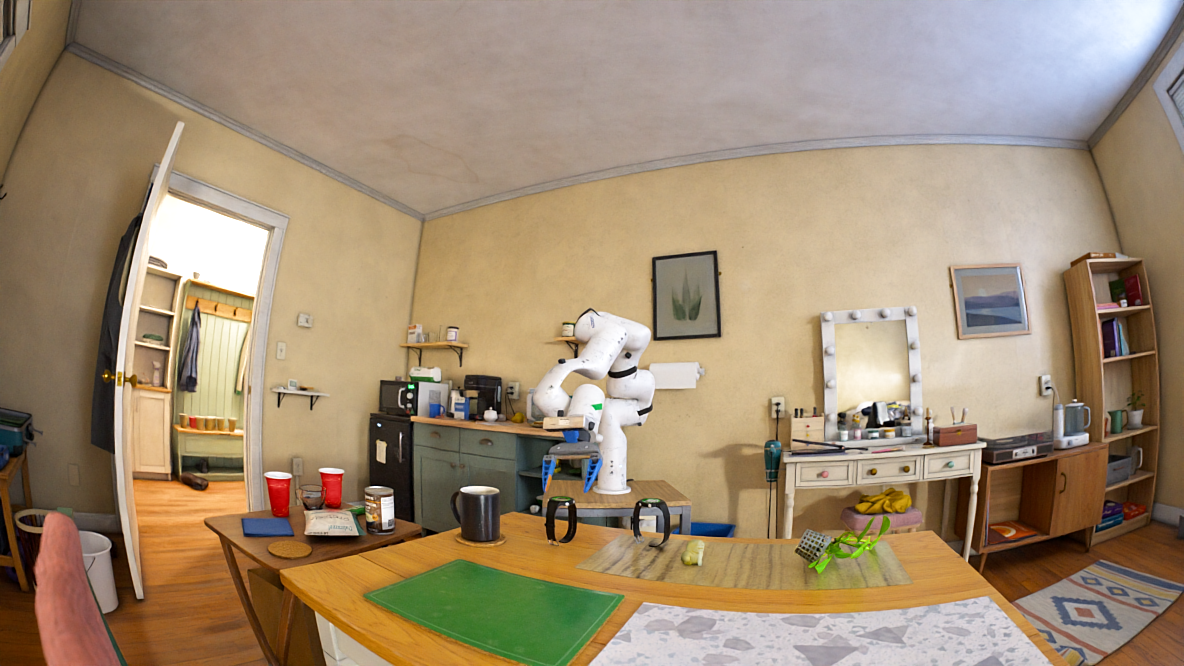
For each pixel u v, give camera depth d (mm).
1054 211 1713
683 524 1195
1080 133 1511
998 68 1375
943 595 368
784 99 2093
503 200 3391
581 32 1708
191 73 1368
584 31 1702
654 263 2759
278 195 2356
